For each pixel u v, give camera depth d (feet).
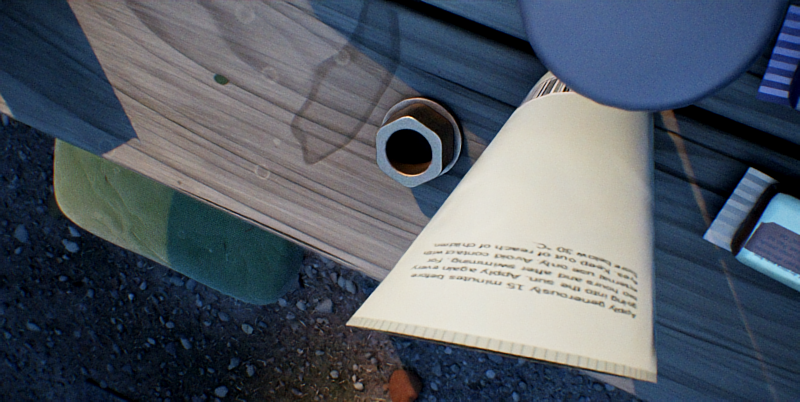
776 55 0.990
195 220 2.752
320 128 1.244
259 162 1.300
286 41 1.207
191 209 2.740
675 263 1.153
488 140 1.169
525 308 0.649
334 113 1.227
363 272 1.319
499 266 0.687
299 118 1.248
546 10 0.547
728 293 1.146
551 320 0.637
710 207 1.109
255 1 1.198
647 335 0.630
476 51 1.126
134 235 2.867
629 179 0.803
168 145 1.340
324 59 1.199
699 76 0.533
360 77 1.193
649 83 0.544
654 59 0.538
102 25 1.293
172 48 1.270
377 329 0.647
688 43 0.528
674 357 1.207
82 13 1.296
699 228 1.124
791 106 1.032
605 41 0.543
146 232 2.840
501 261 0.692
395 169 1.157
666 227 1.137
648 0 0.526
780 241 1.043
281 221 1.329
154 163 1.362
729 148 1.073
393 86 1.182
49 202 4.960
